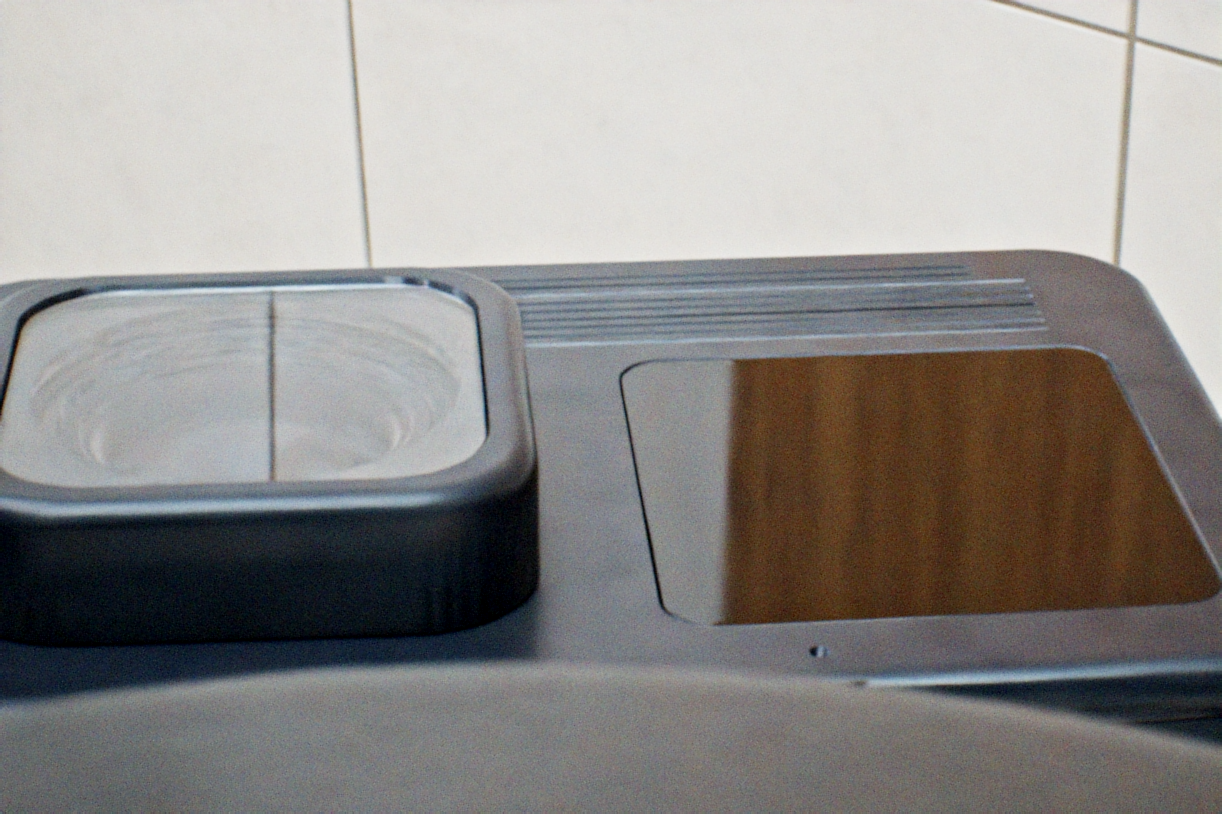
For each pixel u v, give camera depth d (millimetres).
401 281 168
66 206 1880
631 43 1578
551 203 1661
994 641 147
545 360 176
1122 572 154
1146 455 166
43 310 164
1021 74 1460
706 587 152
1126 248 1474
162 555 144
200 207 1814
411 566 145
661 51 1570
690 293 185
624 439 167
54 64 1825
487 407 154
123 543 143
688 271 188
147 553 144
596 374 174
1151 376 175
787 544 156
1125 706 146
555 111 1628
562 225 1664
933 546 156
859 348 178
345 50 1689
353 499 144
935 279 187
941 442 167
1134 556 155
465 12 1629
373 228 1743
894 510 160
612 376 174
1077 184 1472
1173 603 151
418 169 1702
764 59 1537
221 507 144
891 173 1529
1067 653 146
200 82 1763
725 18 1538
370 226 1744
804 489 162
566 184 1648
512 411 153
